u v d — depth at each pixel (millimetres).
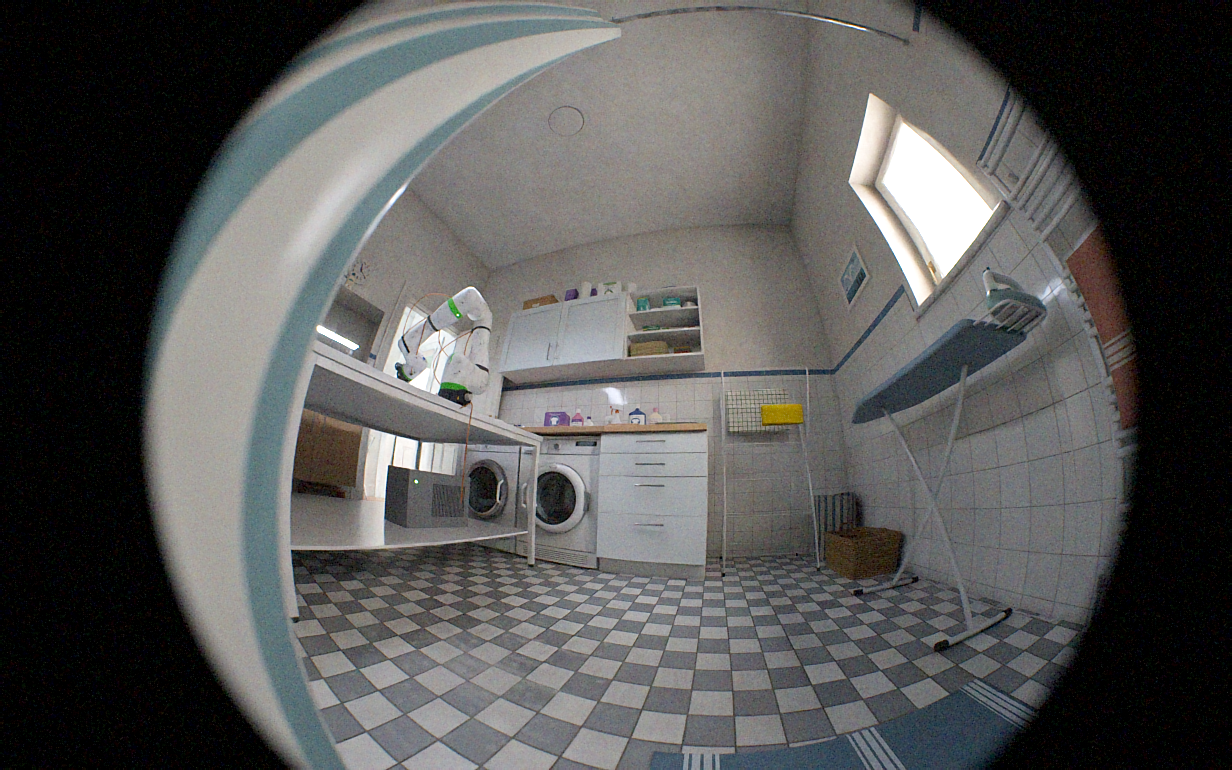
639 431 1710
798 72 943
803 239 2327
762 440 2162
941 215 694
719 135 1732
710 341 2484
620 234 3071
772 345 2343
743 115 1486
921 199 785
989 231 364
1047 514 236
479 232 2823
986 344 416
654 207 2659
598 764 246
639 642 752
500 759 213
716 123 1614
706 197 2470
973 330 389
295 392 96
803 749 224
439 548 1518
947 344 479
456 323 3015
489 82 111
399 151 77
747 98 1314
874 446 1502
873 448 1515
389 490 1095
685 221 2831
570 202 2569
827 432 2044
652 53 1009
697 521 1510
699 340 2387
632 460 1684
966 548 594
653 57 1044
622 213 2752
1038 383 312
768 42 756
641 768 241
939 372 634
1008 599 293
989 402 554
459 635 611
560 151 1930
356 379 624
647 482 1631
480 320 1396
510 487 1868
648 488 1620
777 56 858
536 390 2765
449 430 1538
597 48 953
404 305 2237
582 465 1787
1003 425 482
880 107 609
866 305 1466
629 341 2417
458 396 1094
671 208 2660
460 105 100
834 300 1949
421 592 820
